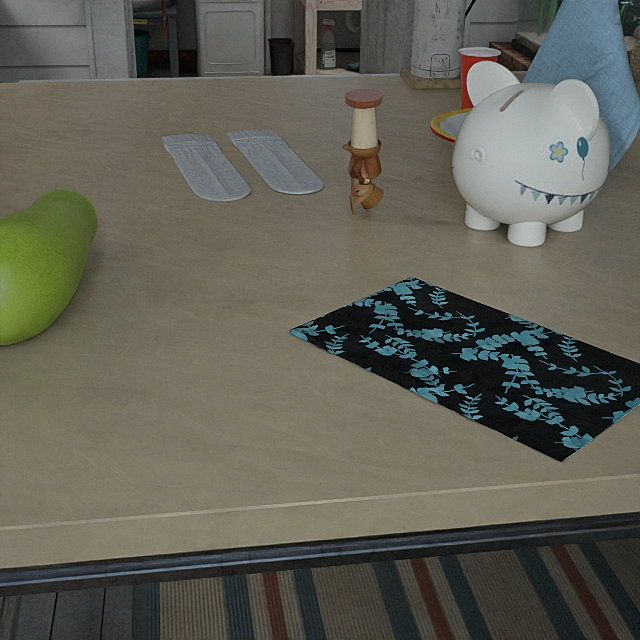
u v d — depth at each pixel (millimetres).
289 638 1719
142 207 1170
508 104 1040
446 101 1673
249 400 771
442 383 798
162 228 1108
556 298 954
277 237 1088
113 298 938
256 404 766
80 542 639
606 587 1850
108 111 1576
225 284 971
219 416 749
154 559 667
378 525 671
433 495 667
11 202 1178
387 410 761
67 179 1261
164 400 769
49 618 1760
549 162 1010
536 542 715
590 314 922
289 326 890
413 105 1644
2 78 2800
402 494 664
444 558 1918
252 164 1320
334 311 915
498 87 1087
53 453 701
